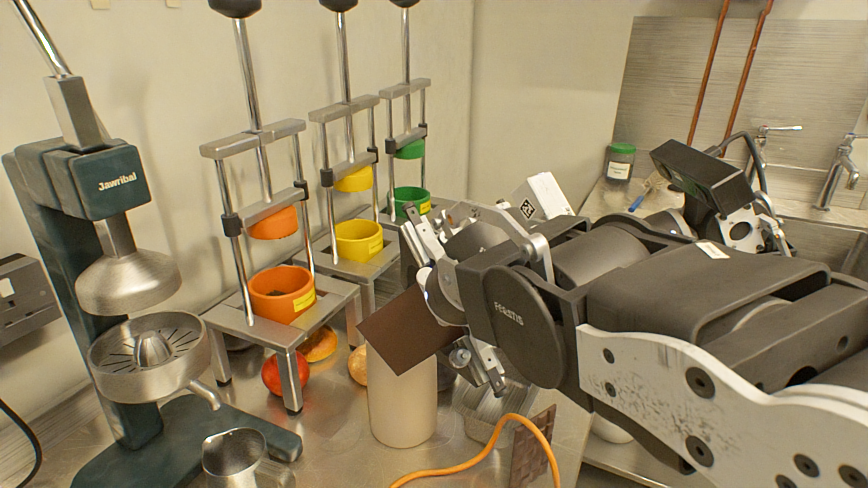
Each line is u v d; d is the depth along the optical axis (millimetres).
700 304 165
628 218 254
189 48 806
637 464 1547
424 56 1507
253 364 873
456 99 1785
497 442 709
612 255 238
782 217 1483
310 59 1061
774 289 171
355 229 1014
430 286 383
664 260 205
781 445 133
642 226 247
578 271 231
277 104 1002
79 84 451
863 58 1392
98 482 639
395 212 1087
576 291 206
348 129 870
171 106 798
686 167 437
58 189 471
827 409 120
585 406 220
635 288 187
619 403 188
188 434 704
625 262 237
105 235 507
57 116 457
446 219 309
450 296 352
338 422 761
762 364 154
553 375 227
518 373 827
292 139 753
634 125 1700
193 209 874
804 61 1446
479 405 789
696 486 1485
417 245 431
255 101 665
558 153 1850
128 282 509
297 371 744
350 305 864
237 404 791
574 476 685
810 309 170
